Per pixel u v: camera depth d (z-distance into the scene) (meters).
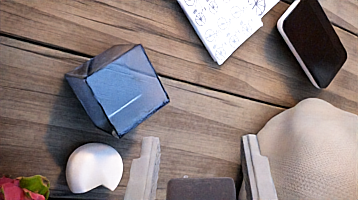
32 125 0.486
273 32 0.702
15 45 0.473
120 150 0.550
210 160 0.634
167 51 0.586
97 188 0.533
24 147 0.482
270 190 0.240
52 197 0.503
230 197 0.185
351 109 0.830
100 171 0.492
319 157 0.544
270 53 0.699
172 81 0.592
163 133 0.586
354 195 0.510
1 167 0.468
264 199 0.233
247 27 0.644
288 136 0.601
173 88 0.593
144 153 0.270
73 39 0.510
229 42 0.627
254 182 0.247
